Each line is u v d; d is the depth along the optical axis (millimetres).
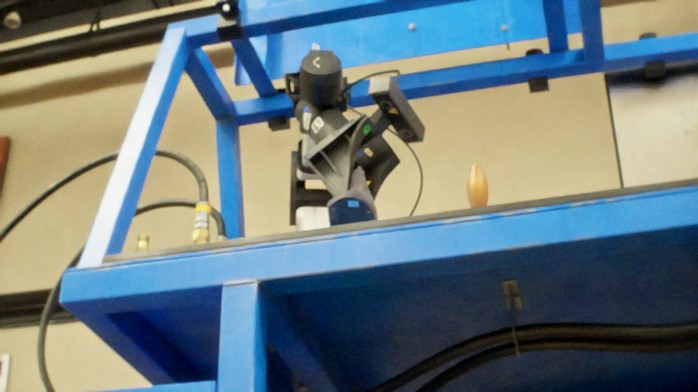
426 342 1289
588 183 4286
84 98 5221
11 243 4862
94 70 5305
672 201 989
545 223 1011
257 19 1488
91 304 1102
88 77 5291
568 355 1337
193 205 1512
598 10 1465
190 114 4988
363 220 1328
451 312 1215
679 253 1101
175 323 1234
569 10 1590
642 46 1560
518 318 1234
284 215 4565
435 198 4426
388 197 4484
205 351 1307
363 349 1305
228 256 1079
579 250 1010
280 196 4620
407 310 1209
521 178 4375
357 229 1071
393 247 1038
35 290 4572
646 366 1380
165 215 4720
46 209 4913
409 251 1031
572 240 995
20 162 5112
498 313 1220
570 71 1588
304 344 1199
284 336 1175
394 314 1217
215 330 1252
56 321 4556
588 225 998
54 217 4876
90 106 5182
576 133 4421
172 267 1088
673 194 993
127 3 5503
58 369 4441
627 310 1222
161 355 1263
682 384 1447
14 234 4885
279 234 1092
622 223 990
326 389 1319
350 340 1280
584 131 4417
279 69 1666
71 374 4413
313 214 1662
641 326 1075
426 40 1625
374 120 1420
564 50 1591
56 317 4555
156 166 4877
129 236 4710
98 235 1182
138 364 1247
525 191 4339
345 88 1437
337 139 1376
